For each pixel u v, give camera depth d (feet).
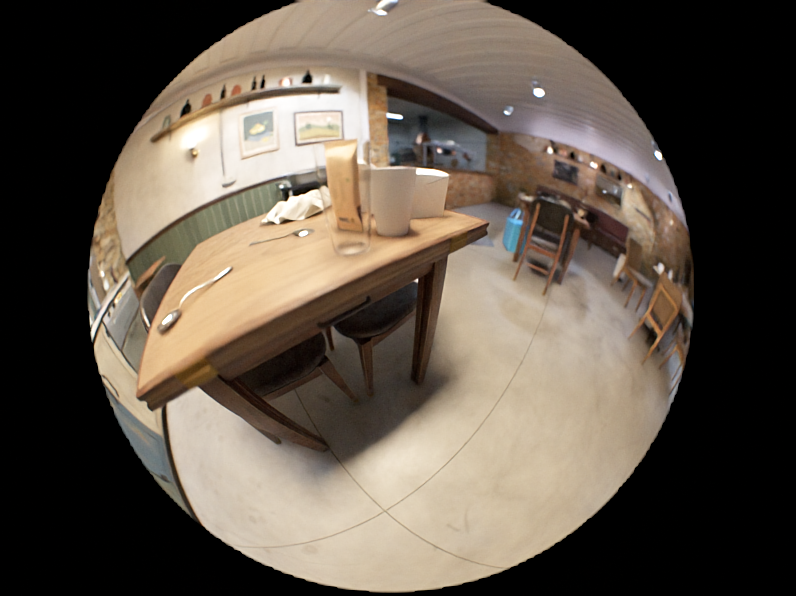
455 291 4.956
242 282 0.754
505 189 15.775
